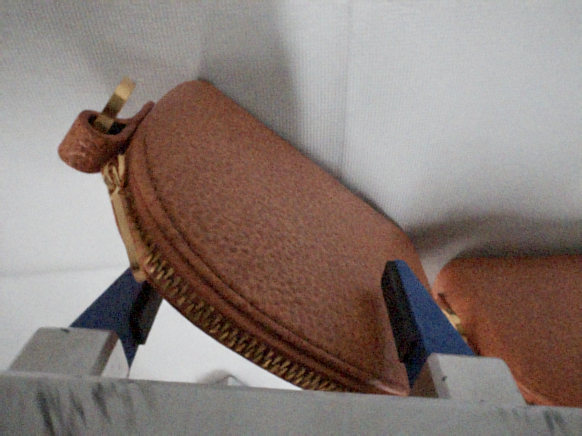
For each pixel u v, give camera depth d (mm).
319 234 96
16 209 131
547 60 123
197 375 192
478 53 119
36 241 139
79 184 129
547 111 133
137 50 108
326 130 128
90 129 73
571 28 118
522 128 135
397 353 81
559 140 140
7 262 142
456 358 67
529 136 137
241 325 65
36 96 112
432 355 69
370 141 132
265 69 115
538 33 118
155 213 67
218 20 106
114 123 83
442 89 124
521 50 120
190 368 188
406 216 151
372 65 118
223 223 73
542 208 157
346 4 108
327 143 130
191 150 82
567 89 129
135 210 70
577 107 133
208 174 79
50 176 126
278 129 126
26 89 111
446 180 144
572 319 139
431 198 148
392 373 82
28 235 137
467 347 72
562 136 139
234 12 106
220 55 111
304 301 75
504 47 119
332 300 81
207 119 94
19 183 126
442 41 116
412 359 78
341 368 73
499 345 132
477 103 128
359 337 80
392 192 144
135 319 73
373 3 108
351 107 124
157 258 65
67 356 61
